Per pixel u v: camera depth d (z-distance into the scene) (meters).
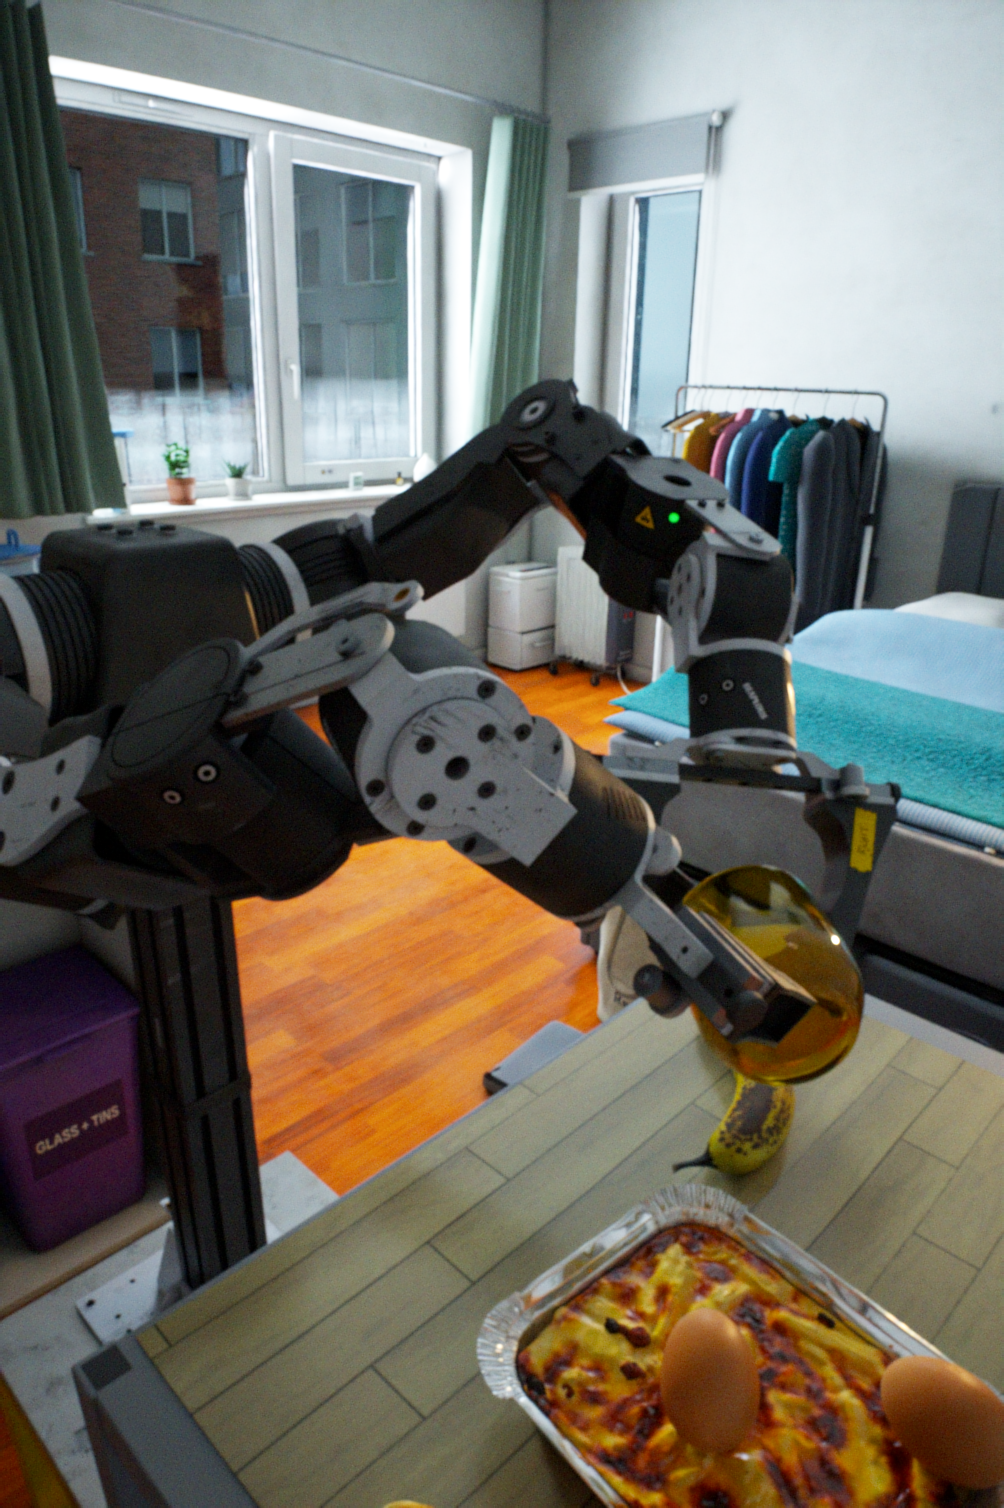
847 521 3.394
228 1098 0.789
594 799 0.328
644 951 2.009
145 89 3.203
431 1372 0.467
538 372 4.664
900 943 1.820
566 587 4.620
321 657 0.298
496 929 2.528
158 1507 0.414
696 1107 0.651
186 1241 0.847
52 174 2.881
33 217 2.811
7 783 0.377
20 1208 1.467
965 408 3.354
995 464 3.331
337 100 3.558
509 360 4.341
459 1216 0.560
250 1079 0.801
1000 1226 0.556
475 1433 0.438
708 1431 0.380
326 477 4.205
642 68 3.881
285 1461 0.423
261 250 3.726
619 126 4.024
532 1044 2.036
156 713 0.332
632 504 0.580
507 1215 0.561
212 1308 0.497
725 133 3.709
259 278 3.757
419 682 0.274
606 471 0.617
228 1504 0.405
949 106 3.136
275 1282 0.513
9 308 2.864
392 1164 0.598
